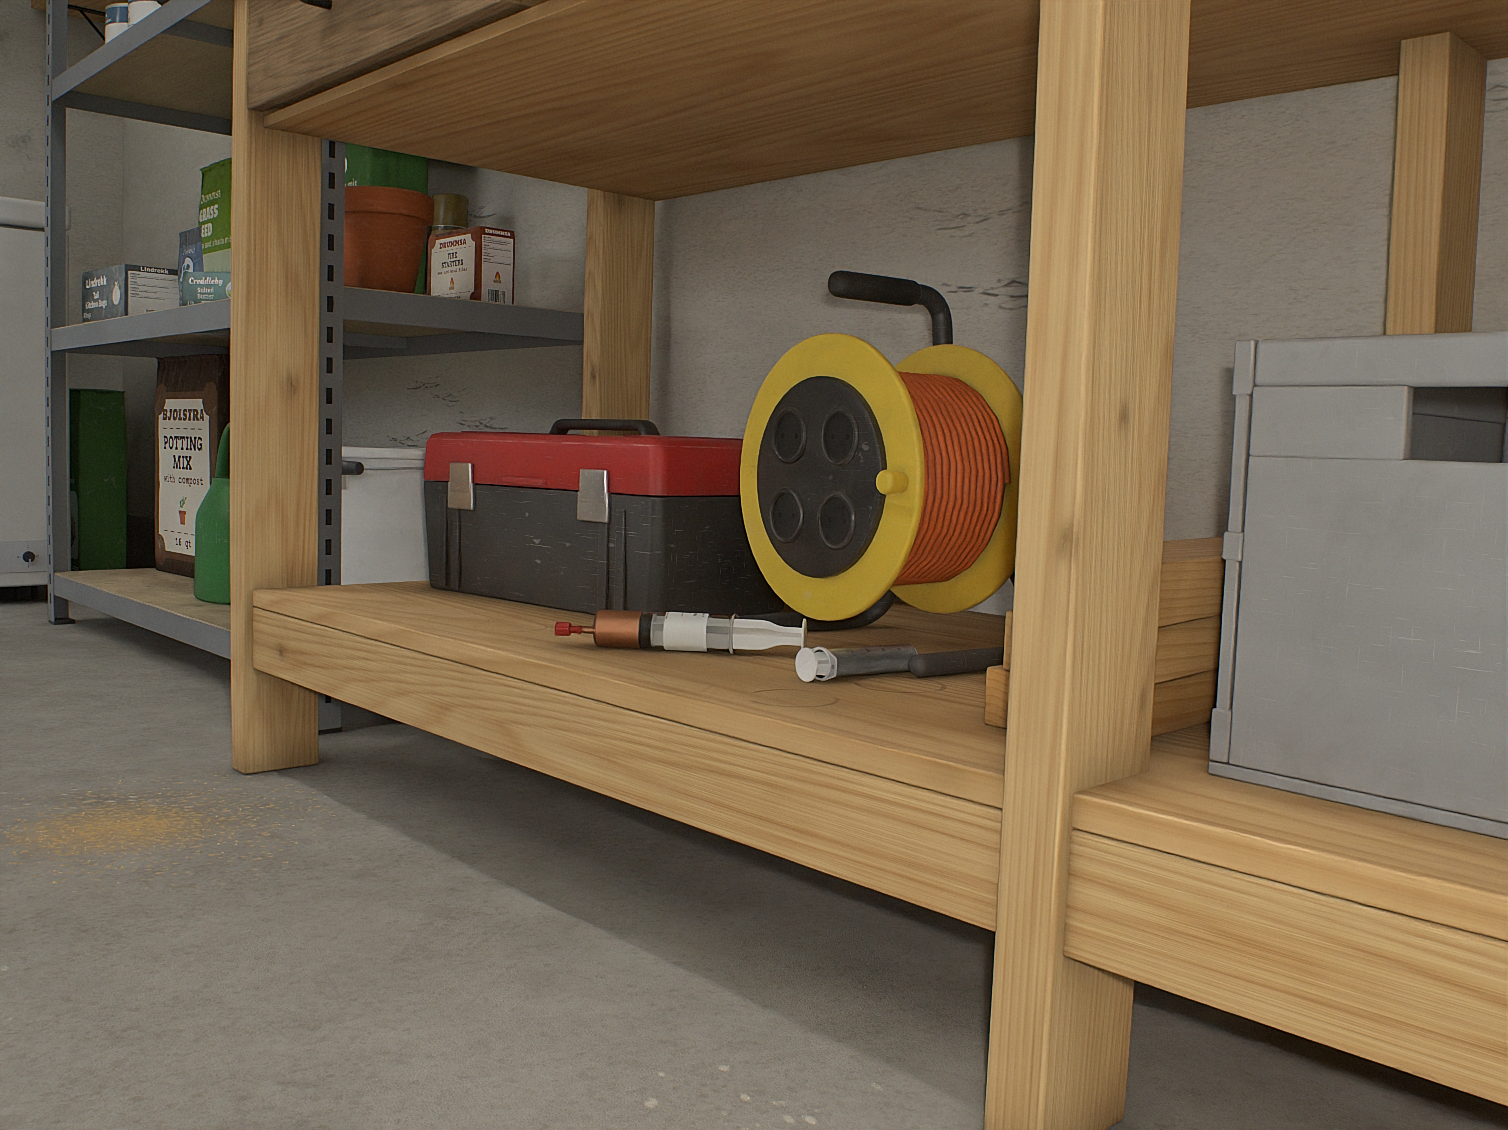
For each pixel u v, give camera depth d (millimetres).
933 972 960
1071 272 652
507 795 1404
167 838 1209
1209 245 1230
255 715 1447
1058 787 670
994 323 1414
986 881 717
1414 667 635
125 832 1221
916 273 1490
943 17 978
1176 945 634
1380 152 1110
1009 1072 698
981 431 1077
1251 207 1198
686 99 1240
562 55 1107
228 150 2912
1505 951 524
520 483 1359
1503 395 946
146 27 2017
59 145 2447
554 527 1336
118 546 3163
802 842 821
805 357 1098
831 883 1153
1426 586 629
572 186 1963
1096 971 708
